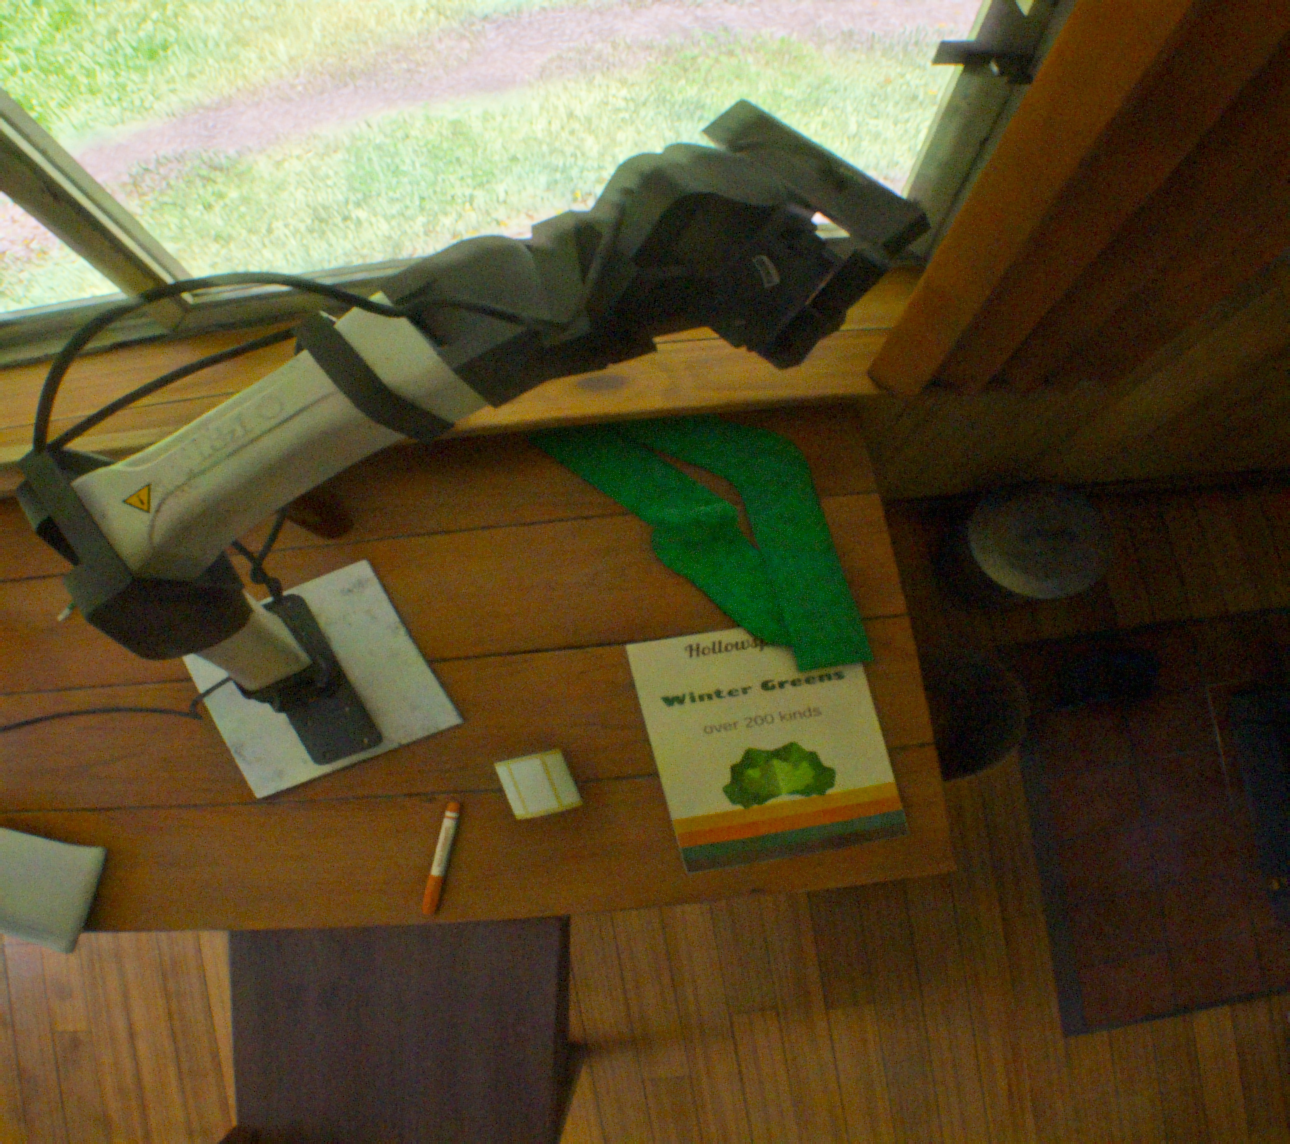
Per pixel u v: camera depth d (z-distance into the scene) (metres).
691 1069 1.328
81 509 0.328
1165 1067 1.317
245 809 0.751
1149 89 0.374
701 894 0.736
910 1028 1.347
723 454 0.841
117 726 0.771
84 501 0.339
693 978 1.375
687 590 0.813
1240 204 0.472
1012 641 1.543
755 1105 1.309
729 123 0.383
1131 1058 1.325
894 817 0.750
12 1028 1.319
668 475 0.835
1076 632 1.547
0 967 1.351
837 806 0.754
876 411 1.053
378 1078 0.926
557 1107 1.037
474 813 0.755
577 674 0.791
